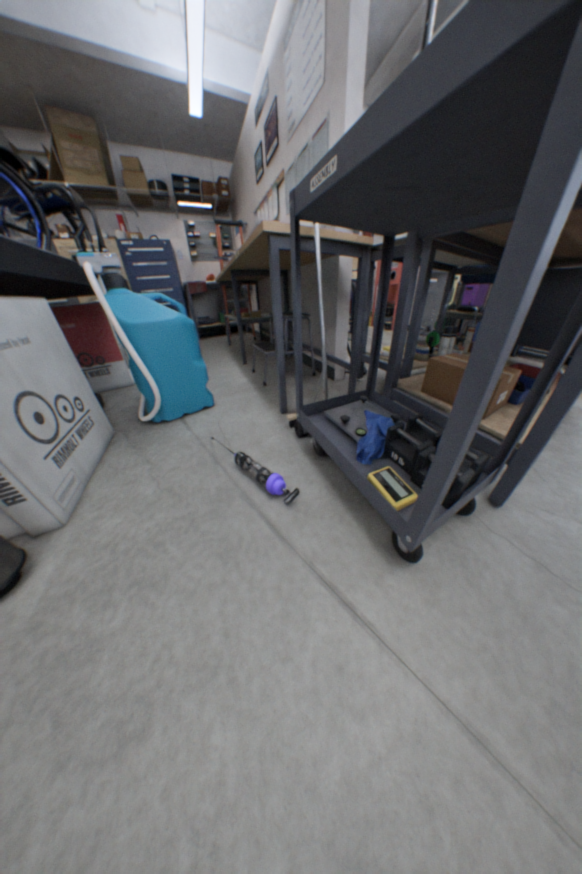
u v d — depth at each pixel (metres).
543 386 0.459
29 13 1.108
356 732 0.319
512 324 0.205
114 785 0.268
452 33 0.176
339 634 0.435
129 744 0.301
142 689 0.355
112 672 0.370
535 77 0.168
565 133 0.138
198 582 0.520
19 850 0.221
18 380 0.579
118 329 0.874
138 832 0.239
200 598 0.490
